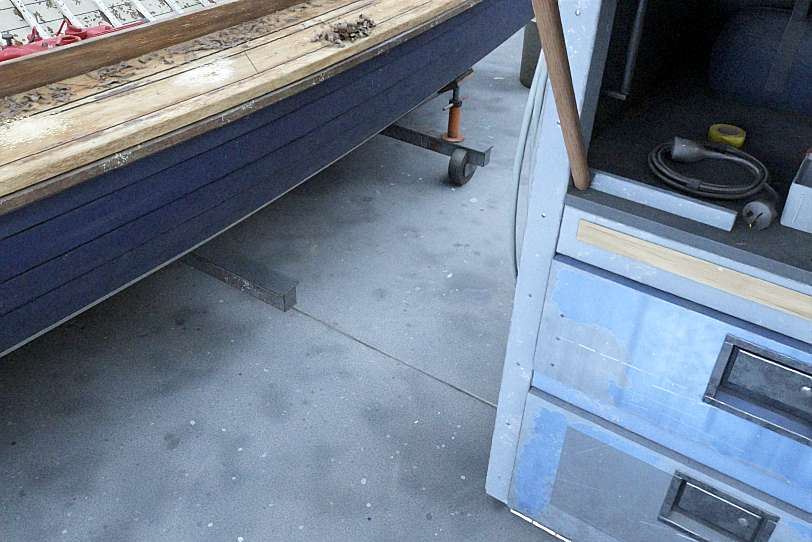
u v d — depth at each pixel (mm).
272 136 1335
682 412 1182
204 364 1966
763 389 1082
